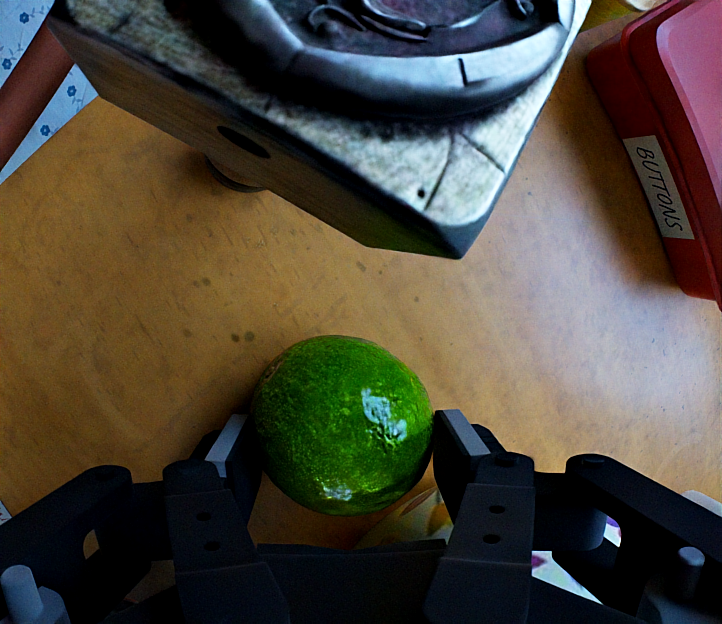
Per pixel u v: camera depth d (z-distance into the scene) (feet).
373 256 0.532
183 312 0.482
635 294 0.656
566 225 0.601
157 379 0.483
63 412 0.455
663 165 0.556
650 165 0.579
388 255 0.537
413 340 0.559
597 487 0.283
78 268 0.443
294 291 0.512
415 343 0.561
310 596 0.202
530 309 0.601
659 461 0.738
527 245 0.587
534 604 0.185
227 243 0.486
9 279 0.420
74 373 0.455
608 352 0.654
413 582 0.211
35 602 0.182
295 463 0.385
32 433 0.446
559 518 0.309
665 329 0.689
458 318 0.572
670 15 0.450
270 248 0.499
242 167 0.167
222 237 0.483
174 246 0.470
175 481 0.309
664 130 0.507
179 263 0.474
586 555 0.302
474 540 0.214
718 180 0.492
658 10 0.486
